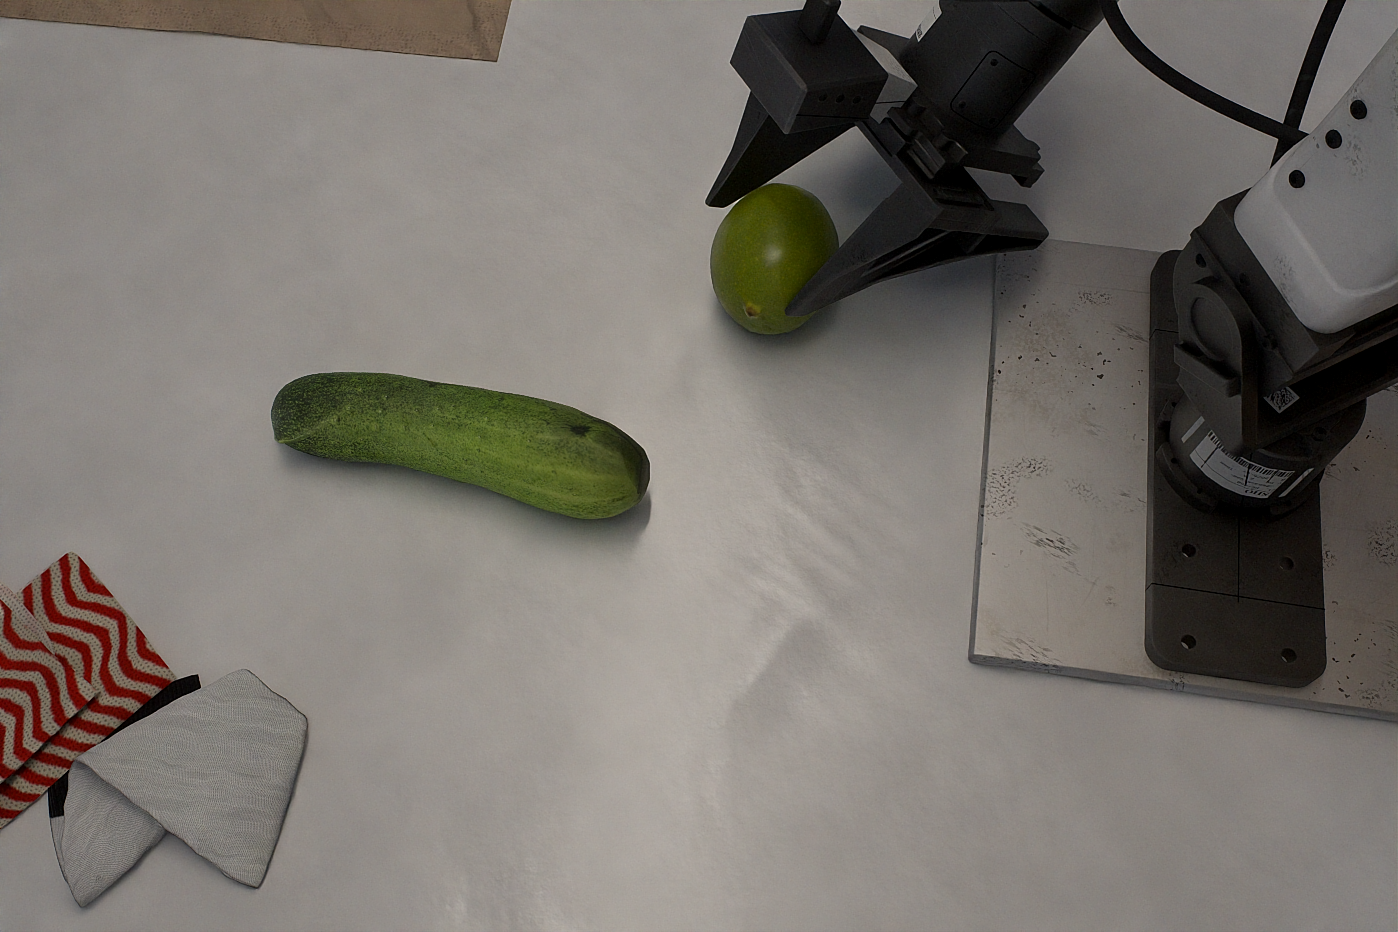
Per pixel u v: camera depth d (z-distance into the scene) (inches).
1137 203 26.04
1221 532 22.38
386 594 22.91
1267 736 21.76
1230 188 26.17
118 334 25.07
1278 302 18.08
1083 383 24.00
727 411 24.28
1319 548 22.25
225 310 25.26
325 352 24.87
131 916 20.79
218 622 22.73
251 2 28.31
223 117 27.13
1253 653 21.53
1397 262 16.30
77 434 24.22
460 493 23.67
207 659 22.47
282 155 26.72
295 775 21.42
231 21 28.07
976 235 23.08
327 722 22.01
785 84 19.35
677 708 22.04
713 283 23.86
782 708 22.03
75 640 22.53
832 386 24.47
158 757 21.00
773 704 22.06
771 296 23.02
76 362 24.83
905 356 24.71
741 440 24.04
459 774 21.64
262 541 23.33
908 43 22.31
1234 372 19.15
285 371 24.71
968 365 24.62
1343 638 22.02
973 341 24.82
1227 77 27.29
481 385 24.55
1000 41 21.04
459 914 20.75
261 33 27.95
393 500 23.62
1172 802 21.34
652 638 22.54
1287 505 22.20
